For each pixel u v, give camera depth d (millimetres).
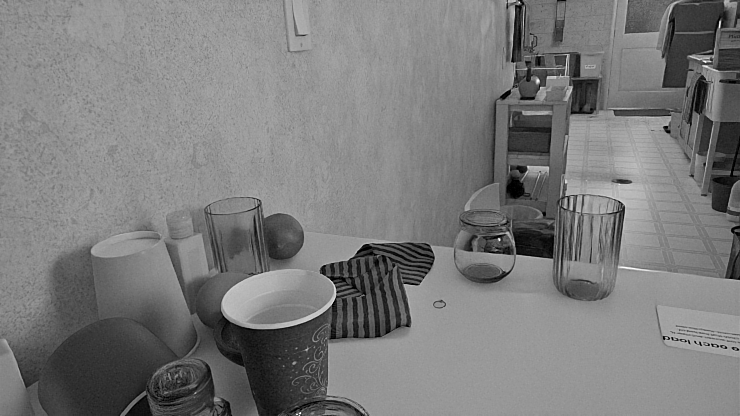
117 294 427
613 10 6842
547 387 403
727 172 3436
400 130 1318
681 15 5571
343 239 724
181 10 589
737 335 454
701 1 5485
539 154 2639
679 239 2860
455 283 579
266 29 744
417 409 388
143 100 549
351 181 1064
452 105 1799
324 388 363
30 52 435
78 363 335
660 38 6070
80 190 489
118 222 533
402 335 484
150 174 567
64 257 480
